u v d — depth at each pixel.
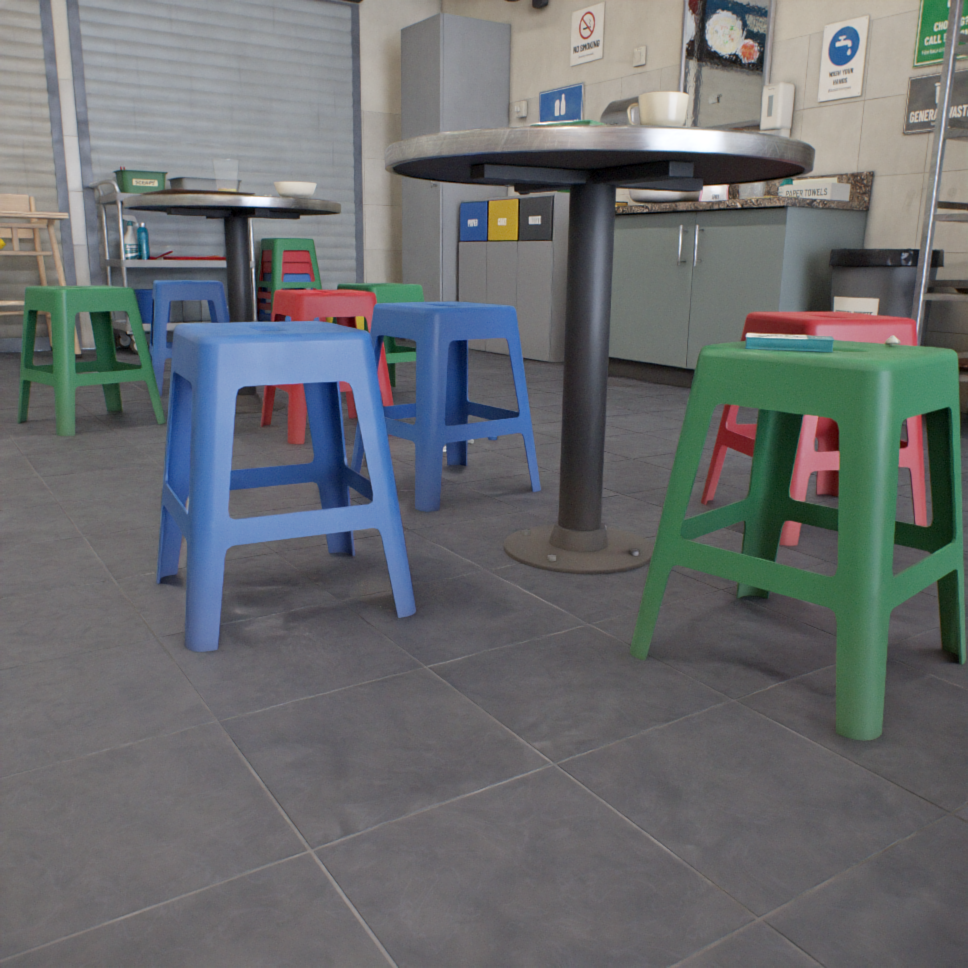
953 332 3.516
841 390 1.096
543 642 1.374
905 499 2.230
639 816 0.949
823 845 0.905
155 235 5.541
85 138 5.226
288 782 1.001
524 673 1.271
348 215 6.182
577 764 1.044
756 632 1.421
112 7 5.166
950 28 2.935
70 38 5.083
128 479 2.327
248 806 0.957
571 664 1.301
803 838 0.916
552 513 2.068
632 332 4.310
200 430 1.301
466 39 5.468
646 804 0.970
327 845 0.897
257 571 1.665
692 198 4.111
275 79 5.732
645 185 1.679
